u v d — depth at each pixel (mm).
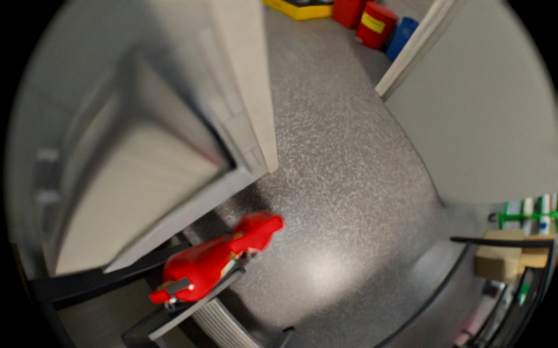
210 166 210
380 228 766
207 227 756
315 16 1067
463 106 388
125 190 101
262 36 142
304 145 837
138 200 132
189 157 153
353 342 626
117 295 392
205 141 139
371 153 838
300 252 744
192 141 109
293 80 915
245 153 454
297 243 752
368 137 854
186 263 328
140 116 59
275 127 853
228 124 287
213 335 438
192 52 120
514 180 204
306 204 785
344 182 807
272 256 739
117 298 379
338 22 1079
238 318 665
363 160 829
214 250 477
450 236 747
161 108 68
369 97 908
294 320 670
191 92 167
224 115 256
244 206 779
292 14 1031
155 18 60
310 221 771
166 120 75
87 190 65
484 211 775
